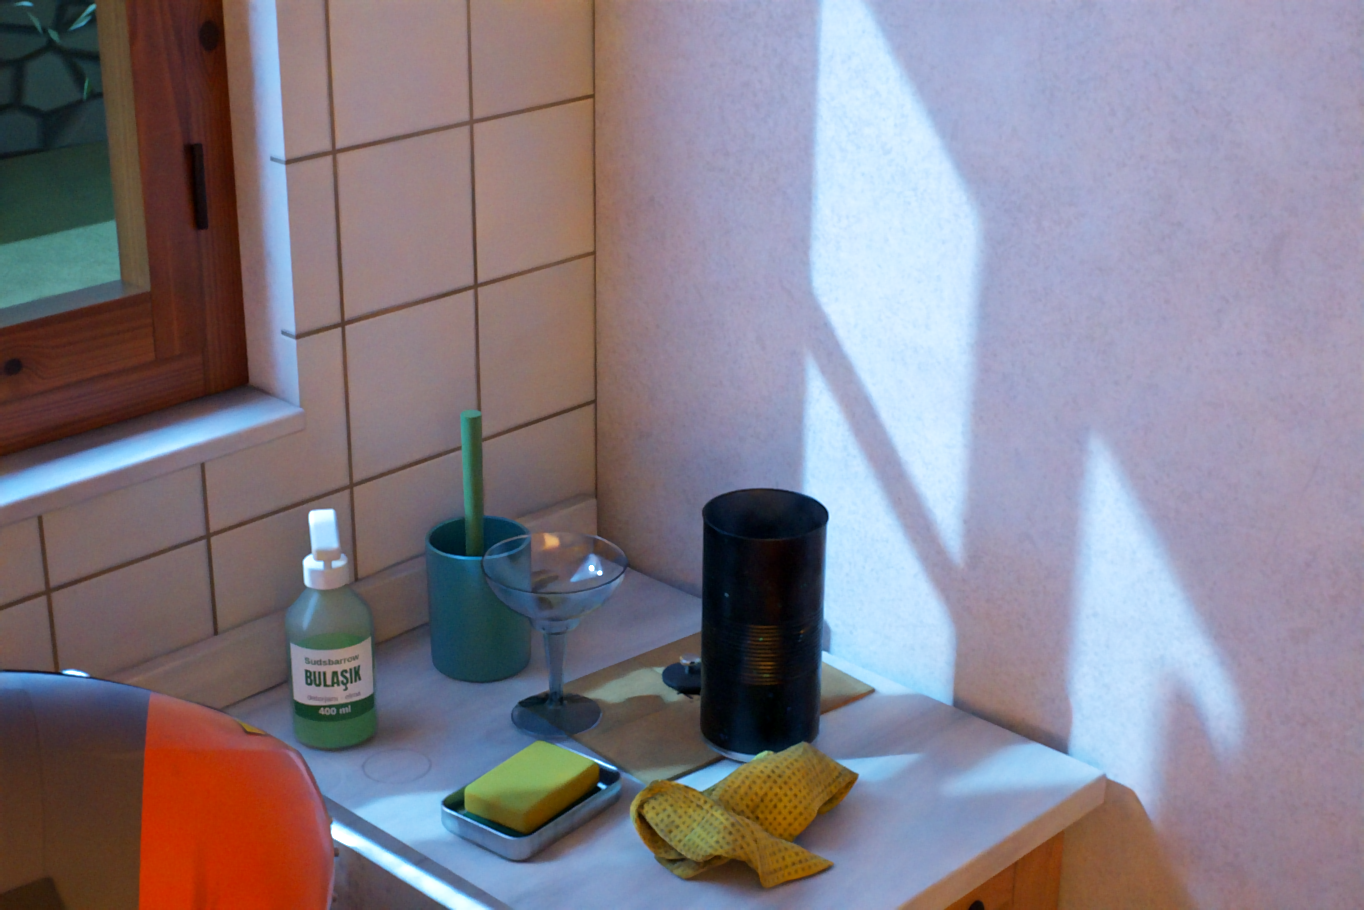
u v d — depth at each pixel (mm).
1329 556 1579
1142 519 1687
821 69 1790
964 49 1684
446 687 1872
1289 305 1546
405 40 1808
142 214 1738
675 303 1987
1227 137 1545
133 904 683
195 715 735
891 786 1728
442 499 1985
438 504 1983
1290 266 1537
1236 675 1665
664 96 1925
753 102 1853
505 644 1872
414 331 1904
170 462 1735
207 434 1767
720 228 1921
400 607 1952
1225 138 1546
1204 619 1671
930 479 1828
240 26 1744
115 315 1743
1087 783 1736
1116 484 1695
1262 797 1678
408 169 1849
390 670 1900
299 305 1803
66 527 1694
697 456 2022
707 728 1771
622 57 1949
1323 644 1603
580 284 2041
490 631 1861
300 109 1749
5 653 1684
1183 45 1549
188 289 1787
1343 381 1533
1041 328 1705
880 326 1821
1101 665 1754
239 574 1834
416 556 1981
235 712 1827
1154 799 1753
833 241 1832
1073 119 1631
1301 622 1611
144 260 1755
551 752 1701
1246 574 1633
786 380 1915
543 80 1935
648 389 2044
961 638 1853
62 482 1671
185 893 692
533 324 2009
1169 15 1551
